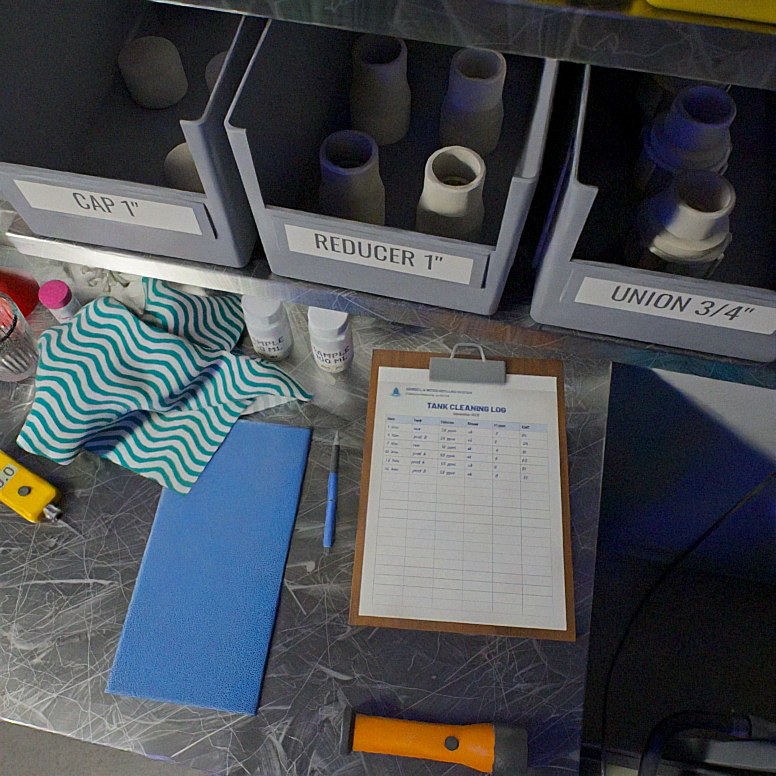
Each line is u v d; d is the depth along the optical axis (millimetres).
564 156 388
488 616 728
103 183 395
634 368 919
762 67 250
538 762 676
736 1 235
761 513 1272
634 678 1493
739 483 1175
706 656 1512
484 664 714
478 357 860
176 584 743
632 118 501
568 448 813
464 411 827
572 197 328
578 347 440
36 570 755
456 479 791
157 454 807
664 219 389
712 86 410
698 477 1188
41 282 912
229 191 389
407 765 675
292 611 736
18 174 402
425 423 820
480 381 837
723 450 1078
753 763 1034
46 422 739
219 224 409
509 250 371
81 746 1442
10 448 815
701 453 1104
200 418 821
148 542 761
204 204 394
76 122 487
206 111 341
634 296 382
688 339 413
